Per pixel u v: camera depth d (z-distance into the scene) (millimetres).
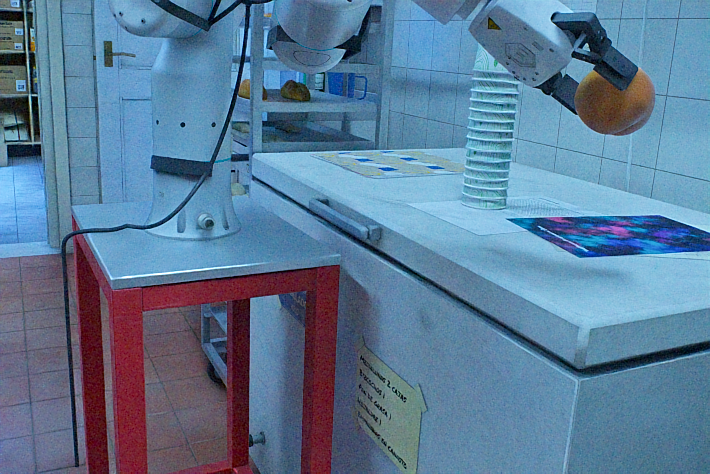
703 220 1194
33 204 4637
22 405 2162
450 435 960
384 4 1774
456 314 926
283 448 1605
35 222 4210
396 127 2420
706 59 1330
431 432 1005
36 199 4776
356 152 1729
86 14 3423
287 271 1039
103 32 3304
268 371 1665
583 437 758
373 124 2457
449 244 974
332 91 2456
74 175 3586
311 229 1361
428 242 988
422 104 2258
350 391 1249
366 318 1170
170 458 1931
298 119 2333
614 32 1528
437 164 1610
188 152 1087
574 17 698
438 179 1446
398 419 1089
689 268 915
